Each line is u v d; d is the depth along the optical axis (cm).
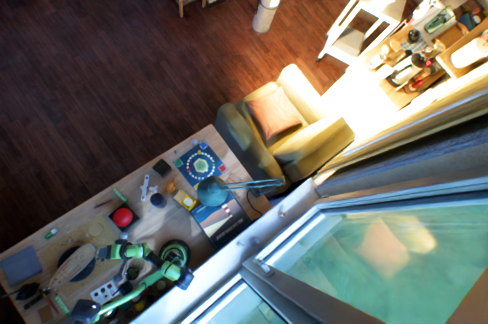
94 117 233.0
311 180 153.6
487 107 65.2
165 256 129.7
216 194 113.6
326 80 292.9
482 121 74.0
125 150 231.6
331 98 243.2
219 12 285.8
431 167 81.8
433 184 72.9
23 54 233.5
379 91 197.8
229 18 286.5
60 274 131.6
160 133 241.4
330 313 52.7
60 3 251.7
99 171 223.2
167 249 134.8
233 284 127.0
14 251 135.8
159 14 270.4
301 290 68.5
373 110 212.7
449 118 74.5
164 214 154.6
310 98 212.4
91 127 230.4
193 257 152.3
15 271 133.2
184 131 246.4
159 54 259.8
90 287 138.7
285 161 187.7
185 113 250.8
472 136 69.9
